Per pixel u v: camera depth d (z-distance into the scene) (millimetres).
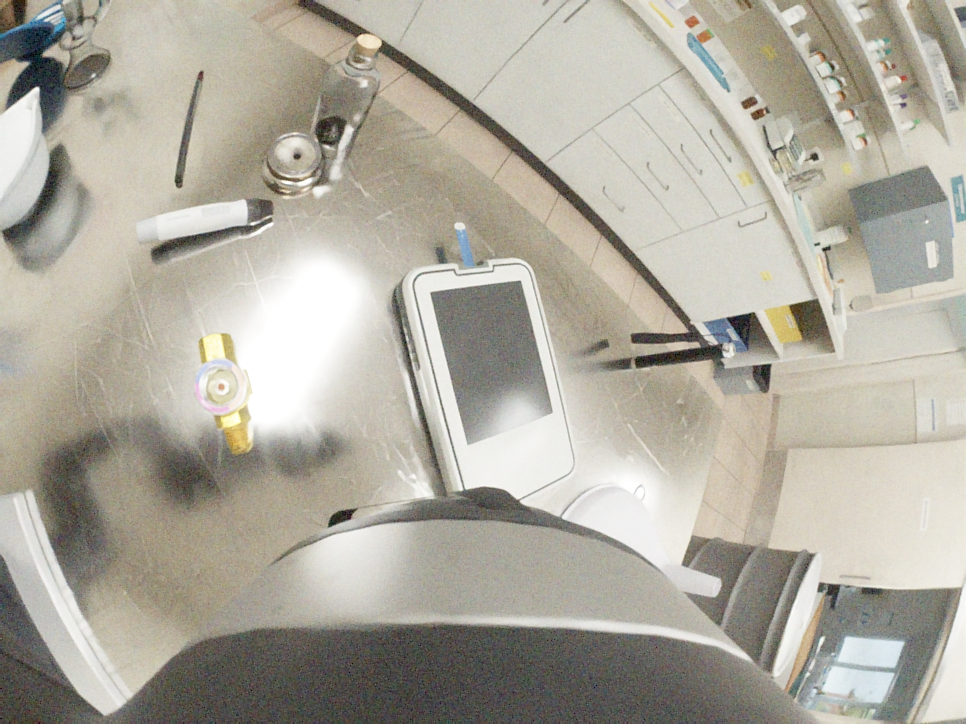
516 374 288
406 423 267
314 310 242
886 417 1821
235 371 184
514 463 277
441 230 299
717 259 1482
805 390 2558
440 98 1399
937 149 612
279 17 1036
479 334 276
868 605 2844
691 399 460
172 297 192
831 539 1766
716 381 2216
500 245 327
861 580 1378
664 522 408
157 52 172
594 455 356
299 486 223
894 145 798
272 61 232
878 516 1518
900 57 464
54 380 138
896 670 1639
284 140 223
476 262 312
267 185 230
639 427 395
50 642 78
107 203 164
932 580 860
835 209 1287
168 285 190
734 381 2114
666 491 414
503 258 327
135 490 164
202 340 185
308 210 245
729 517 2253
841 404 2251
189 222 181
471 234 313
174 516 175
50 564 109
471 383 268
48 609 89
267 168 223
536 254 347
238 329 214
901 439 1627
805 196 1341
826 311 1301
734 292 1588
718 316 1786
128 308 174
